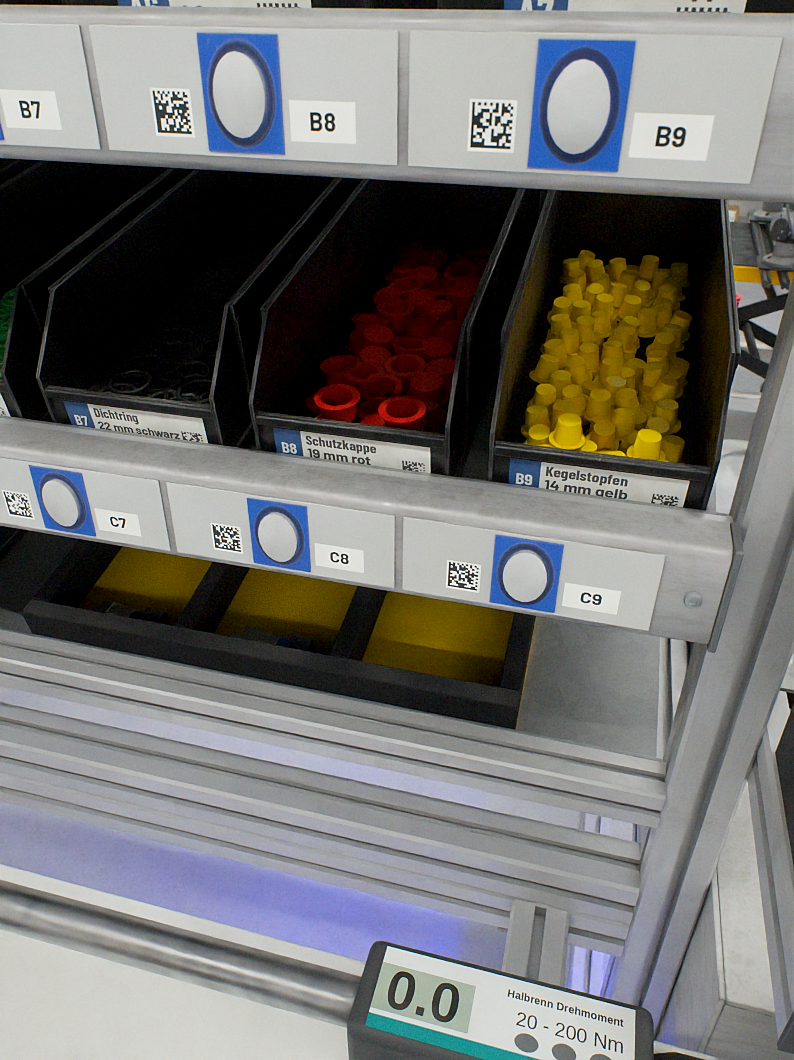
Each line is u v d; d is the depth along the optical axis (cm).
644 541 36.8
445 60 28.4
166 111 31.8
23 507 45.3
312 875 62.0
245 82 30.1
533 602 39.6
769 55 26.0
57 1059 47.2
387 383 51.0
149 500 42.7
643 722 55.1
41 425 48.8
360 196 56.9
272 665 54.9
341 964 52.0
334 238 53.0
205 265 64.1
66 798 65.2
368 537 40.2
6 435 44.7
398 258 65.4
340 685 54.4
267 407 46.3
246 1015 49.3
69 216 67.6
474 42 27.9
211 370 52.0
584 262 62.1
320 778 60.8
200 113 31.6
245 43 29.7
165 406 45.9
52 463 43.2
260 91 30.2
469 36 27.9
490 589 40.0
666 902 54.9
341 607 62.2
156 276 57.4
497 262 48.1
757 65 26.2
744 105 26.9
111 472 42.5
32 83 32.6
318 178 65.5
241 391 48.1
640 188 29.2
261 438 46.1
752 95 26.7
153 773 61.0
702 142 27.7
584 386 50.5
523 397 52.4
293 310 47.9
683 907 52.9
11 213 61.2
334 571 42.0
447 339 53.8
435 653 58.6
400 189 64.4
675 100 27.3
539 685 57.7
